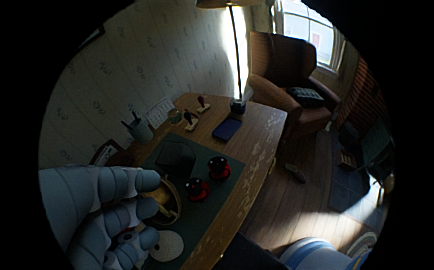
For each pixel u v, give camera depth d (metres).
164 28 0.306
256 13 0.609
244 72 1.233
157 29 0.285
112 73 0.273
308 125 0.767
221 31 0.589
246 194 0.285
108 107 0.339
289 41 0.601
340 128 1.037
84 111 0.242
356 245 0.372
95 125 0.315
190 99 0.575
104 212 0.057
